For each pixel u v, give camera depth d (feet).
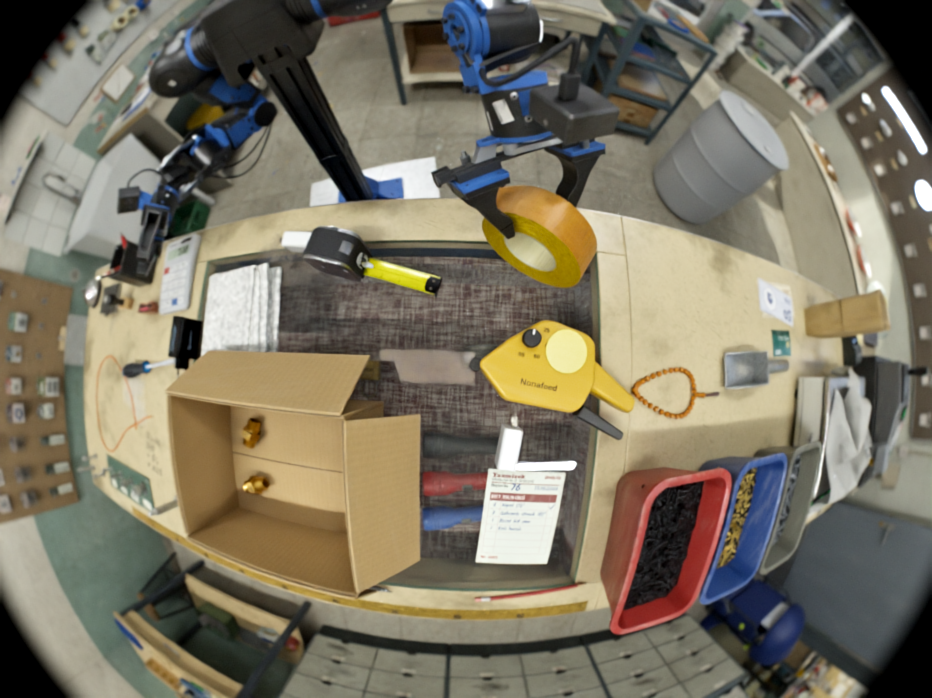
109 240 2.050
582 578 1.189
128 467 1.184
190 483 0.865
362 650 3.477
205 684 1.219
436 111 4.494
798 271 4.373
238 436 1.196
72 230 1.560
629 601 0.936
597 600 1.183
